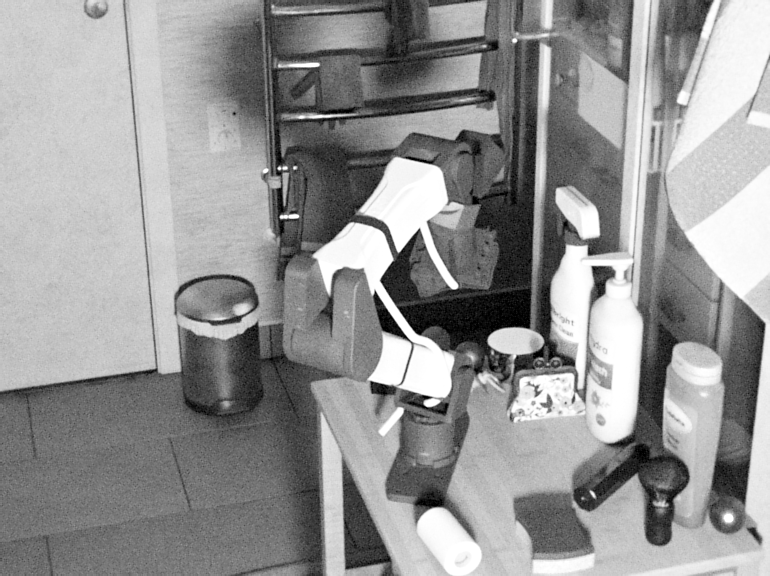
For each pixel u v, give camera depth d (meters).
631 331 1.852
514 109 3.575
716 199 1.538
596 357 1.892
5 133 3.378
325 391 2.056
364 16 3.483
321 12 3.320
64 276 3.563
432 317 3.867
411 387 1.769
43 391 3.662
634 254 2.193
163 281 3.619
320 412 2.071
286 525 3.151
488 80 3.539
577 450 1.914
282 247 3.593
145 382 3.694
